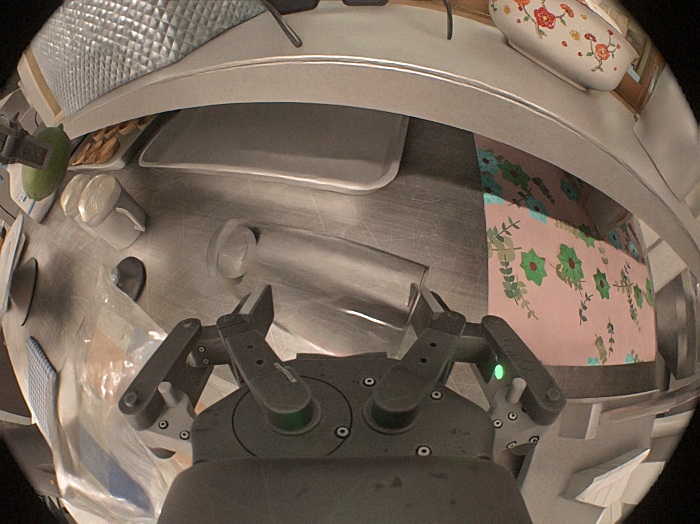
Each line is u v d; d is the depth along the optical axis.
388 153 0.276
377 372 0.076
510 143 0.119
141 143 0.327
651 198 0.077
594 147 0.087
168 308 0.213
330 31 0.130
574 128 0.087
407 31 0.131
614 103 0.131
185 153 0.305
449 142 0.287
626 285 0.192
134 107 0.154
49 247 0.267
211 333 0.100
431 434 0.052
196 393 0.084
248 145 0.297
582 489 0.076
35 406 0.130
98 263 0.240
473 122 0.118
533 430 0.051
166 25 0.104
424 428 0.054
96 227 0.195
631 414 0.063
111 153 0.329
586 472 0.091
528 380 0.061
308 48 0.114
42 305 0.216
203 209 0.259
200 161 0.293
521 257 0.218
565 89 0.109
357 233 0.237
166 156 0.309
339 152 0.281
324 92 0.130
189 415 0.060
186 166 0.251
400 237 0.233
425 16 0.166
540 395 0.054
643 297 0.180
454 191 0.254
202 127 0.330
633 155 0.083
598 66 0.072
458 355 0.101
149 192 0.281
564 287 0.202
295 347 0.197
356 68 0.111
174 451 0.058
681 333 0.200
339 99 0.132
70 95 0.142
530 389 0.058
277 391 0.057
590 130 0.086
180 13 0.106
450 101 0.112
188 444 0.051
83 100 0.159
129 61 0.125
